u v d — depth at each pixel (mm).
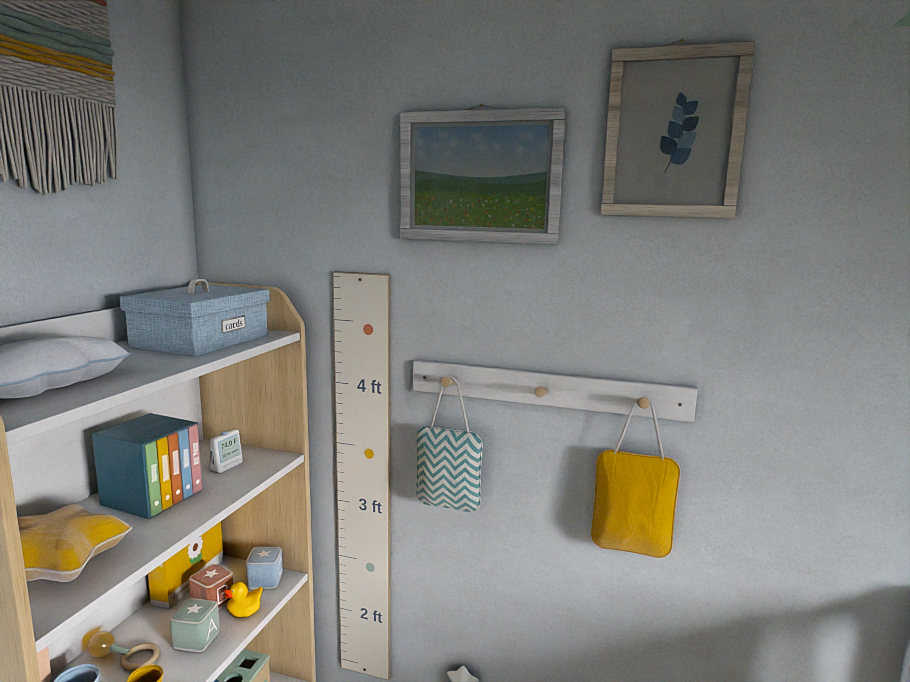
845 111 1036
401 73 1251
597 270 1211
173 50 1366
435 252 1305
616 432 1263
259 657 1505
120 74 1237
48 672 1112
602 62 1134
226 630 1307
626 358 1228
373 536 1485
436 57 1224
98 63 1165
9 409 833
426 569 1468
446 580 1458
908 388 1089
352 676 1602
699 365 1188
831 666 1225
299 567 1523
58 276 1142
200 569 1470
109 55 1185
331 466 1492
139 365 1074
